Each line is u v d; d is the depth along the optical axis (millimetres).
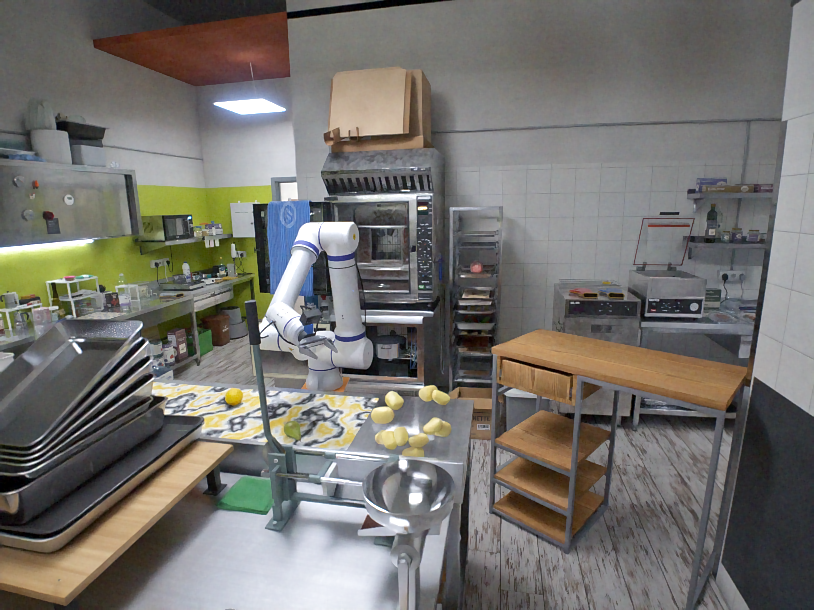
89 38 4355
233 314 6189
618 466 2985
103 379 1182
